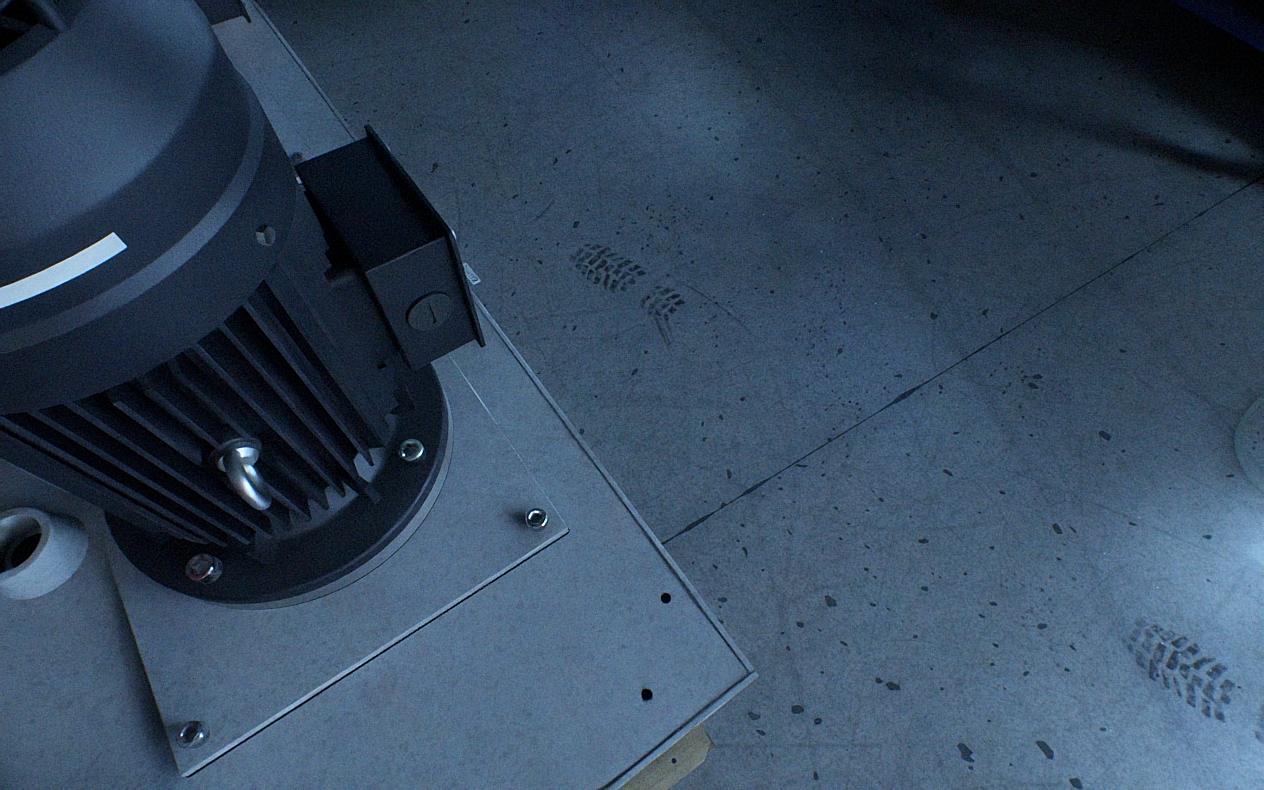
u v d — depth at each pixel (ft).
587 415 4.402
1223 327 4.845
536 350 4.655
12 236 0.667
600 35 6.520
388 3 6.738
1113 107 6.086
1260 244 5.261
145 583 1.532
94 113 0.692
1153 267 5.124
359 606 1.513
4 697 1.438
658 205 5.376
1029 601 3.835
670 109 5.977
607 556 1.613
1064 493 4.174
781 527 4.036
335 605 1.514
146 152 0.731
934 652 3.688
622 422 4.380
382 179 1.282
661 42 6.478
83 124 0.685
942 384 4.564
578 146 5.714
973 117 5.985
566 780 1.376
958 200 5.456
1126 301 4.953
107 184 0.706
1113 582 3.898
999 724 3.511
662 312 4.837
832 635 3.725
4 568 1.563
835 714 3.524
